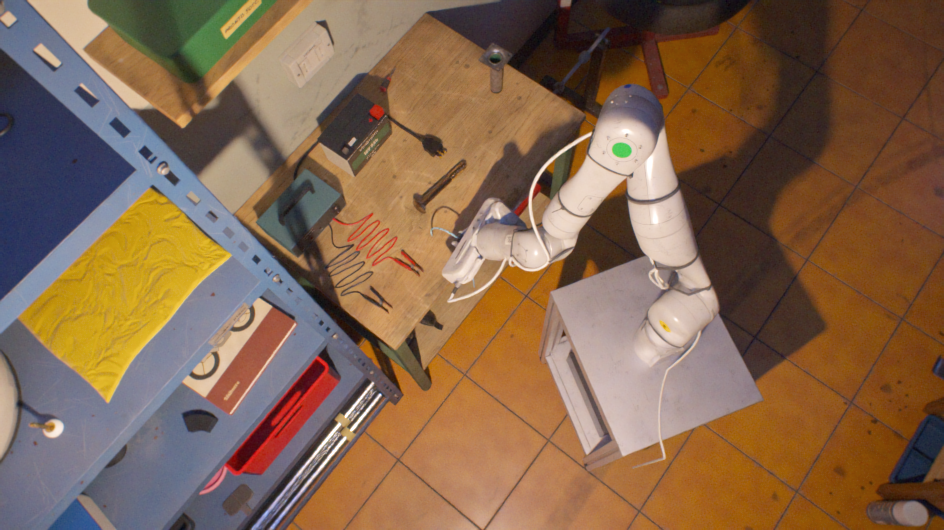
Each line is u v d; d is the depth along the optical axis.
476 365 2.272
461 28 2.071
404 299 1.575
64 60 0.544
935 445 2.128
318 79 1.628
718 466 2.136
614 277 1.610
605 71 2.629
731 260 2.356
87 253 1.042
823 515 2.078
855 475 2.112
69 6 1.019
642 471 2.140
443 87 1.760
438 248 1.614
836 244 2.360
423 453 2.185
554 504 2.119
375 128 1.629
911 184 2.422
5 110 0.711
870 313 2.276
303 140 1.729
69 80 0.557
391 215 1.647
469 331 2.311
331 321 1.338
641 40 2.634
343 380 1.750
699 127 2.532
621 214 2.430
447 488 2.147
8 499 0.931
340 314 2.184
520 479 2.150
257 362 1.349
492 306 2.337
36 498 0.930
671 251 1.138
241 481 1.679
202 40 0.995
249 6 1.037
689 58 2.632
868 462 2.123
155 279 1.024
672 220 1.103
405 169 1.687
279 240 1.562
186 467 1.305
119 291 1.020
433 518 2.120
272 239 1.639
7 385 0.929
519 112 1.727
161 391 0.975
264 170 1.667
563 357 2.119
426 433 2.205
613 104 1.003
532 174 1.668
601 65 2.291
